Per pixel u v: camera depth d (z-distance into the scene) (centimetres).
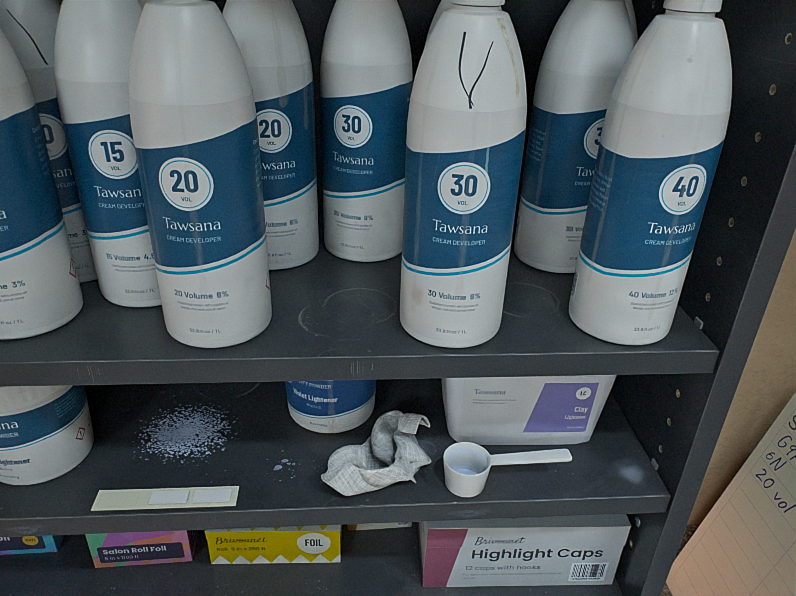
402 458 57.4
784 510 84.8
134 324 50.1
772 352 88.7
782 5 42.3
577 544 65.1
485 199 42.6
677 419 56.2
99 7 42.4
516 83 40.3
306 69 52.2
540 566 66.9
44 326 48.0
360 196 57.1
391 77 52.7
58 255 47.4
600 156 46.0
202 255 43.5
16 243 44.4
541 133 55.2
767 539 86.5
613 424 65.4
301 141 54.0
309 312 52.5
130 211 47.9
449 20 39.4
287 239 57.2
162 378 46.9
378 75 52.2
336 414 61.4
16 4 45.4
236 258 44.6
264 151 52.9
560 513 57.4
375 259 60.4
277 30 49.5
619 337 49.3
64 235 48.2
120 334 48.8
